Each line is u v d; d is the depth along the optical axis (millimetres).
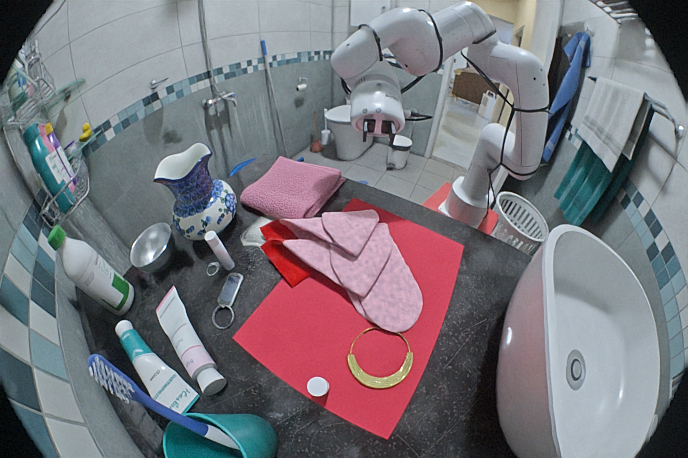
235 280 265
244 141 1391
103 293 167
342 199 380
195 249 301
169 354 189
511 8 1319
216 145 1190
